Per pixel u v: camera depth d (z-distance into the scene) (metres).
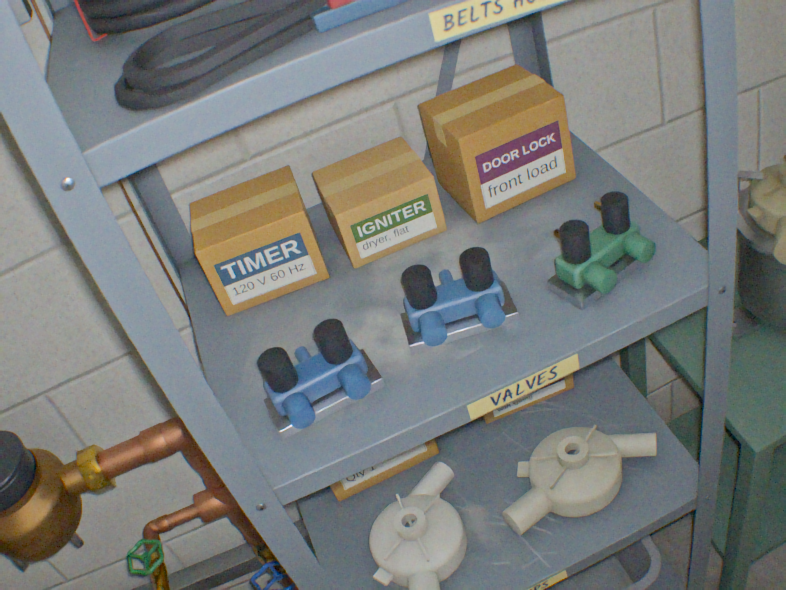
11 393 1.089
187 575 1.422
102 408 1.164
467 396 0.790
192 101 0.522
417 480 1.222
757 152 1.338
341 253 0.999
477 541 1.121
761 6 1.156
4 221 0.943
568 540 1.087
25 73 0.463
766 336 1.176
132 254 0.566
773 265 1.095
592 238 0.850
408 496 1.149
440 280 0.877
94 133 0.529
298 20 0.549
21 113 0.477
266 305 0.961
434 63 1.035
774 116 1.303
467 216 0.993
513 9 0.560
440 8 0.542
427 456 1.242
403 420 0.787
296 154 1.043
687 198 1.340
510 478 1.185
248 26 0.578
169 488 1.306
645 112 1.201
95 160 0.518
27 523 1.000
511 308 0.845
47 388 1.108
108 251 0.558
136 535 1.344
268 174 0.979
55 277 1.015
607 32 1.094
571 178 0.995
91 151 0.513
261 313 0.952
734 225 0.776
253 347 0.913
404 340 0.865
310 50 0.534
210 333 0.948
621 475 1.112
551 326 0.830
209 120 0.532
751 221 1.114
